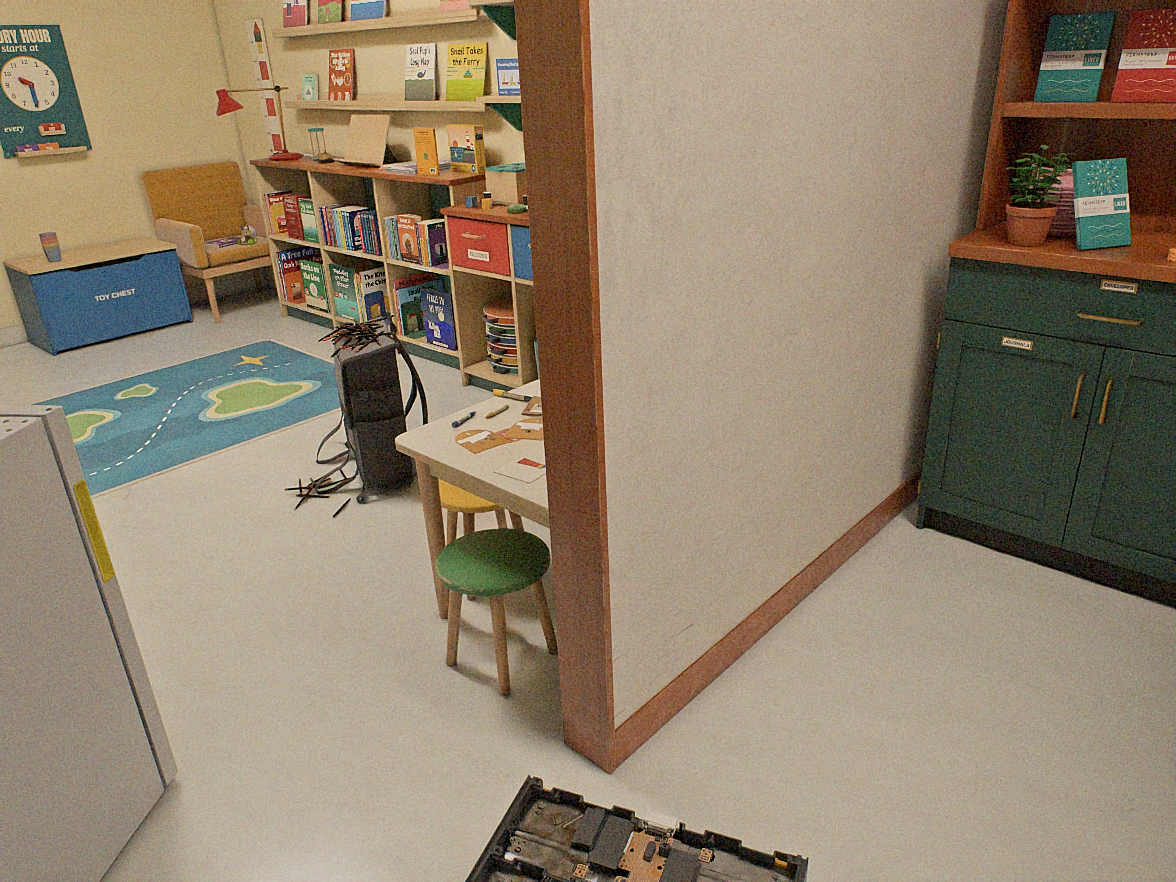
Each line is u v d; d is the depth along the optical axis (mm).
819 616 2219
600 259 1349
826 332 2000
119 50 4790
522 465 1901
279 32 4546
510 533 2084
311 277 4731
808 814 1651
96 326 4661
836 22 1689
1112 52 2166
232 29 5034
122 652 1620
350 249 4363
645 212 1401
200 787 1775
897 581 2348
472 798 1720
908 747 1797
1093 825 1603
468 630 2225
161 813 1717
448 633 2060
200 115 5195
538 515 1839
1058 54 2225
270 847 1632
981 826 1611
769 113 1596
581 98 1227
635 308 1446
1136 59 2104
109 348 4631
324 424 3534
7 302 4697
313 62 4588
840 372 2112
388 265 4168
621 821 1473
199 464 3226
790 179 1710
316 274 4683
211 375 4142
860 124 1868
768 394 1867
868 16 1776
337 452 3275
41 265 4456
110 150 4882
